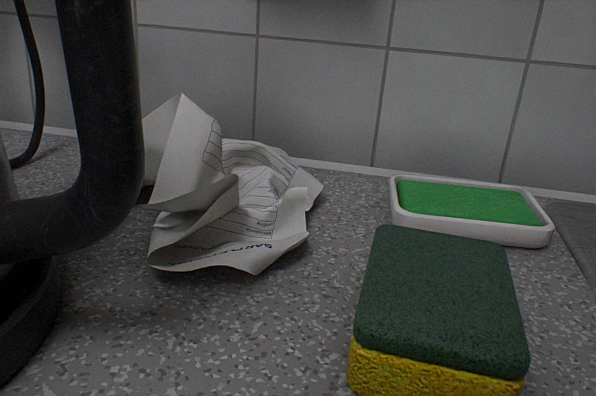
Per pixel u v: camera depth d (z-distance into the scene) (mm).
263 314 256
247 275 286
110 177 183
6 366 204
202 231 310
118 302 258
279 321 252
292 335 244
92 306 254
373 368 204
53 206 193
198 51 426
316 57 410
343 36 401
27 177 385
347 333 247
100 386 208
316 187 364
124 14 169
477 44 386
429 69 398
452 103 404
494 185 388
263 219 316
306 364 227
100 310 251
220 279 281
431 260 250
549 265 317
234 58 422
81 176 187
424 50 394
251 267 273
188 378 215
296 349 235
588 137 395
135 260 293
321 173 429
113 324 243
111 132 177
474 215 339
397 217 339
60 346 227
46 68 456
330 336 245
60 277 274
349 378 213
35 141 411
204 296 267
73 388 206
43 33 444
